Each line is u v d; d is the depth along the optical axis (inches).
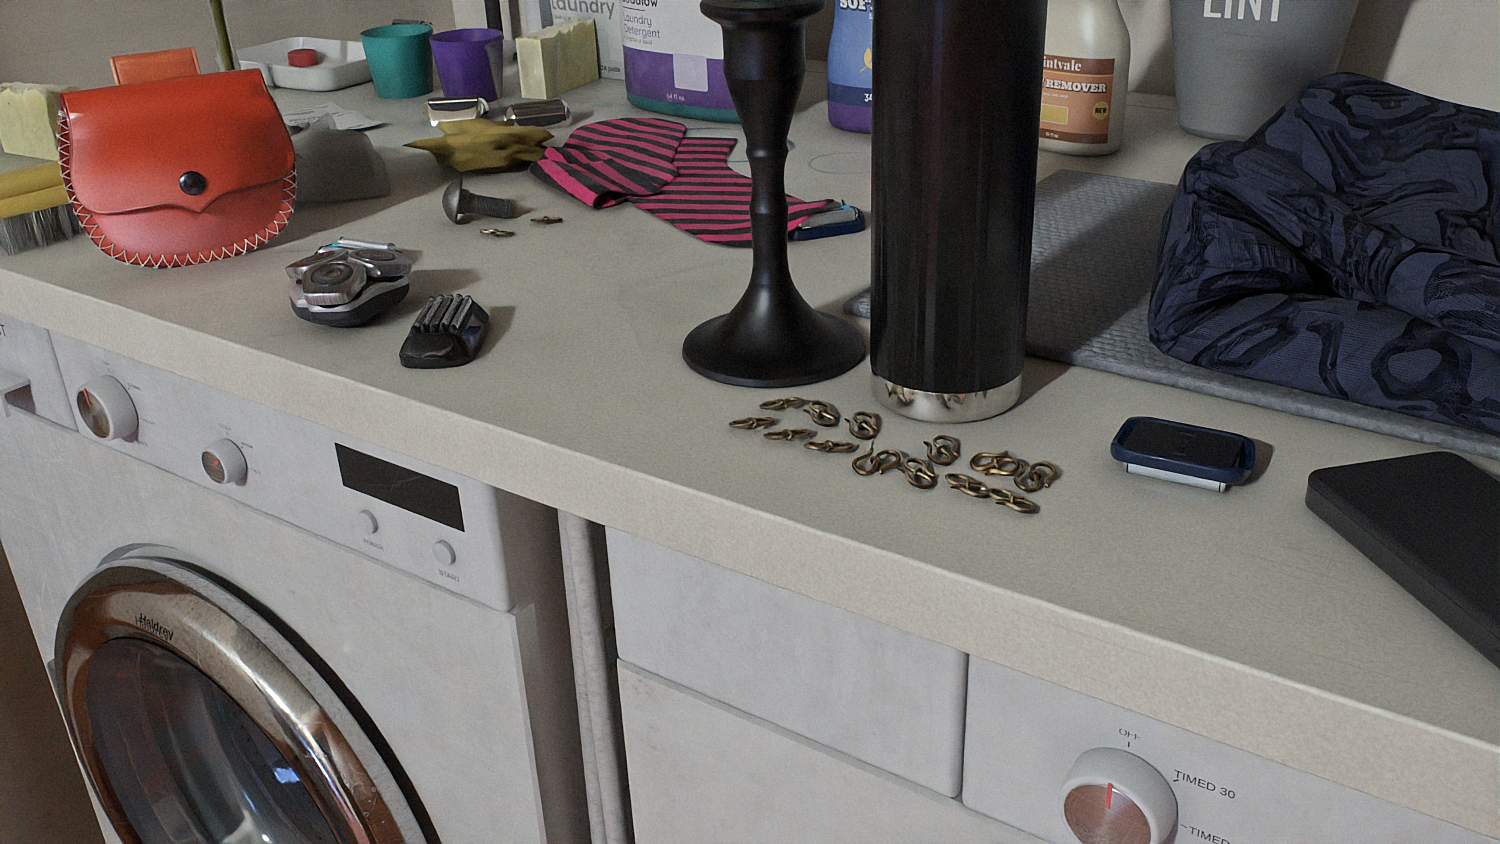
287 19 57.06
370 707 36.99
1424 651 17.28
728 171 38.31
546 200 36.76
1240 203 24.33
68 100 30.19
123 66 31.23
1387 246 22.16
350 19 59.79
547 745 33.63
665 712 29.21
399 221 35.54
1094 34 36.98
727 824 29.54
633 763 30.70
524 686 32.27
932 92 20.94
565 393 25.39
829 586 20.87
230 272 32.37
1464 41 40.56
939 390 23.25
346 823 36.77
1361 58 42.39
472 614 32.12
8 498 46.16
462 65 46.82
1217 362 23.90
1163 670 17.86
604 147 41.15
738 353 25.73
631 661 28.94
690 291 30.02
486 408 24.93
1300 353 23.16
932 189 21.65
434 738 35.61
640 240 33.37
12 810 54.81
